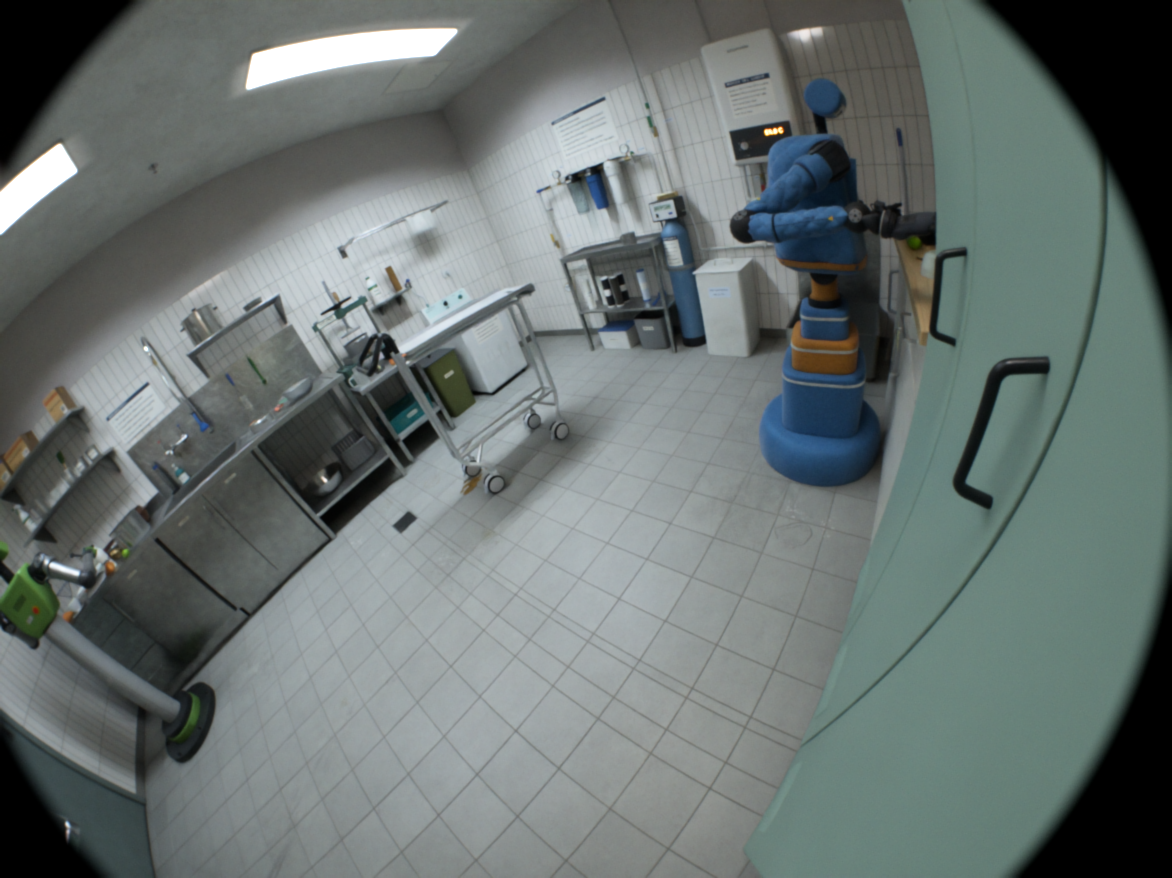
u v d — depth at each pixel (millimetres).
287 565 2121
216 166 1489
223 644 1792
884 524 707
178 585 1535
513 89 2181
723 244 2211
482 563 1709
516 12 1391
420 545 1961
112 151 658
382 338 1525
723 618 1124
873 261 1621
